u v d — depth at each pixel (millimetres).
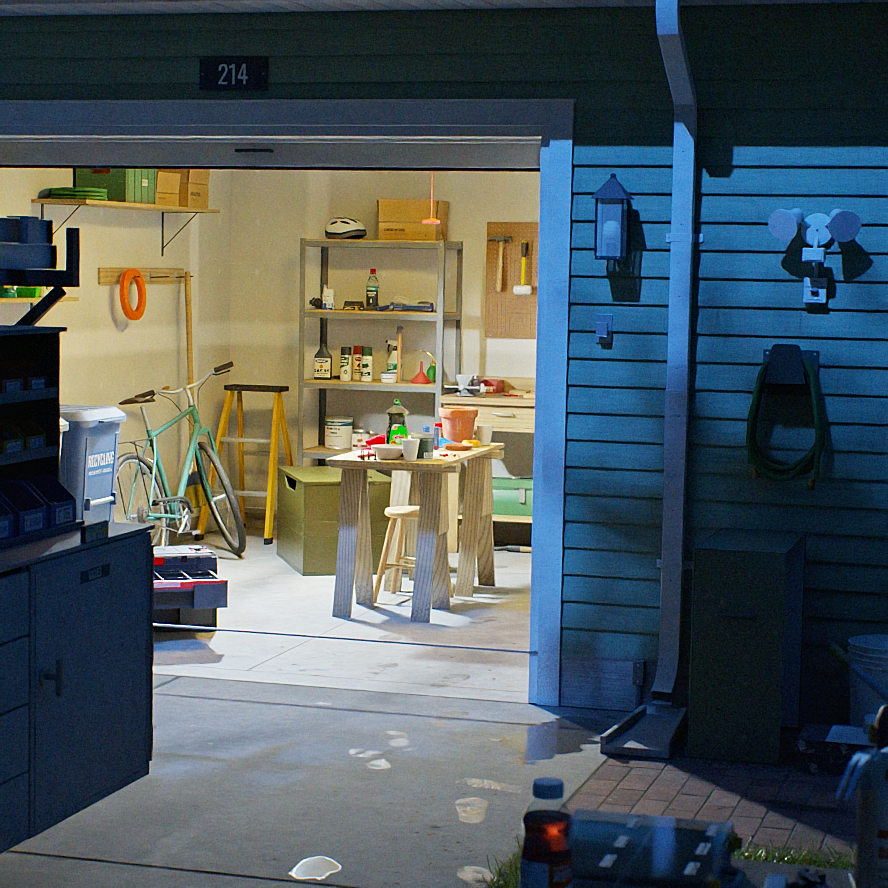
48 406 5275
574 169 7766
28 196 10342
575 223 7781
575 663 7911
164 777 6734
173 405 12141
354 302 12332
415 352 12587
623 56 7681
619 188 7571
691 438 7712
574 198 7774
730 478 7692
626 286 7741
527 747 7246
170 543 12185
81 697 5012
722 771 6958
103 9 8077
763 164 7558
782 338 7599
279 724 7529
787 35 7503
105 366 11255
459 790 6639
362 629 9494
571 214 7772
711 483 7710
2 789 4653
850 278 7504
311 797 6518
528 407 11831
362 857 5876
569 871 2943
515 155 8058
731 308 7643
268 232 12791
